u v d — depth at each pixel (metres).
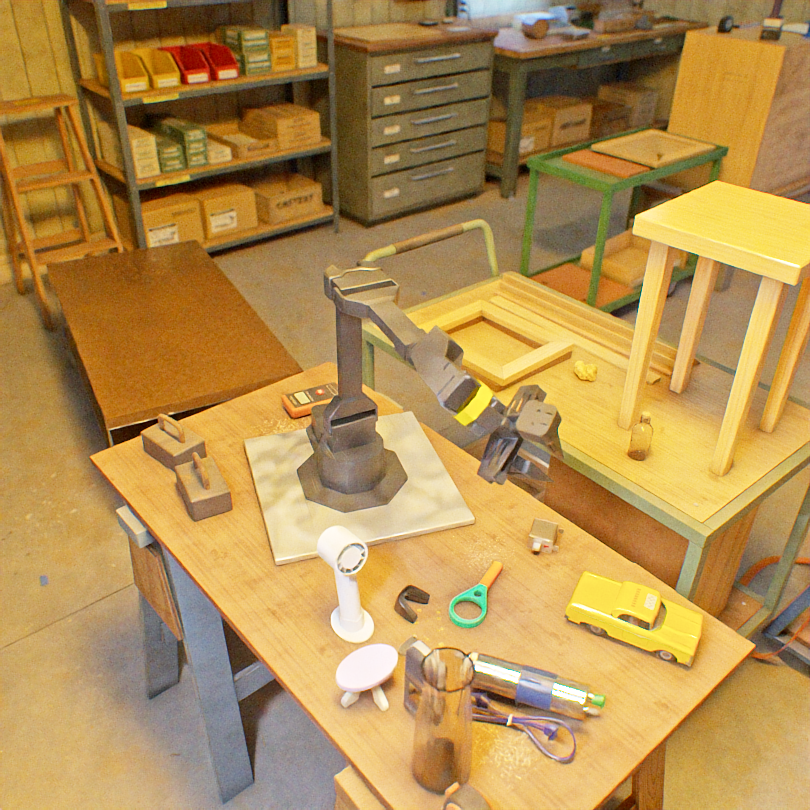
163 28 3.976
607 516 1.813
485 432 3.004
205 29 4.115
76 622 2.209
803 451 1.610
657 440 1.631
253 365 2.513
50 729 1.933
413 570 1.379
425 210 4.955
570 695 1.107
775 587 1.967
